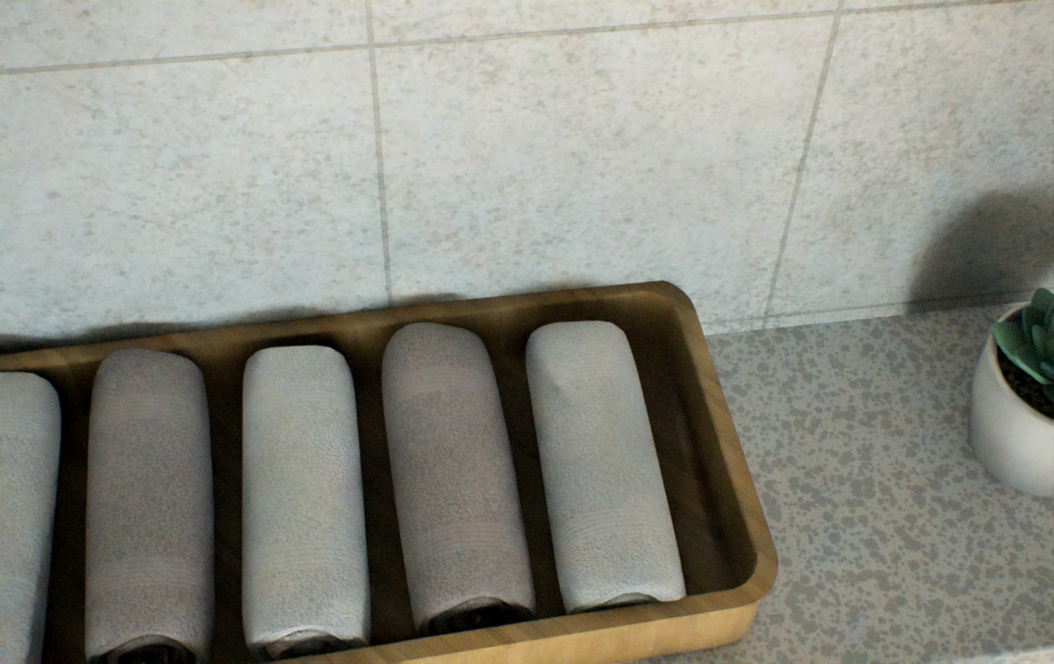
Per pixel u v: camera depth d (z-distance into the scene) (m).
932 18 0.615
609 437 0.643
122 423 0.635
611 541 0.608
